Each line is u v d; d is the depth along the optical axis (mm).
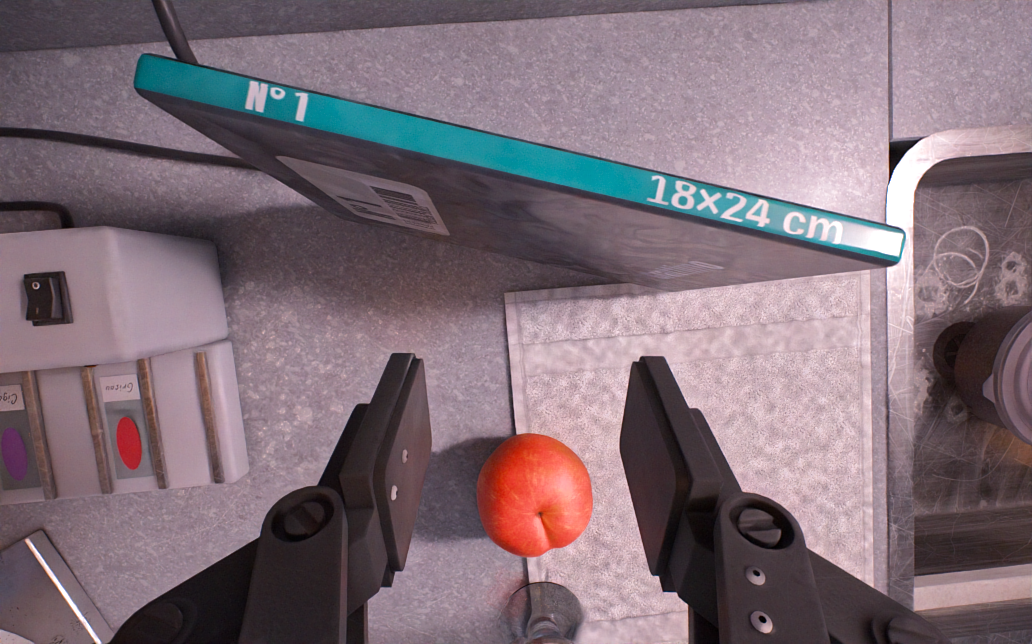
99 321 251
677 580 85
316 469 375
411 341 369
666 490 85
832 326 380
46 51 339
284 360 366
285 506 77
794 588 64
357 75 350
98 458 333
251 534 378
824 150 370
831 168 372
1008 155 409
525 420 375
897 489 398
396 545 89
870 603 68
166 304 287
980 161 428
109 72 342
